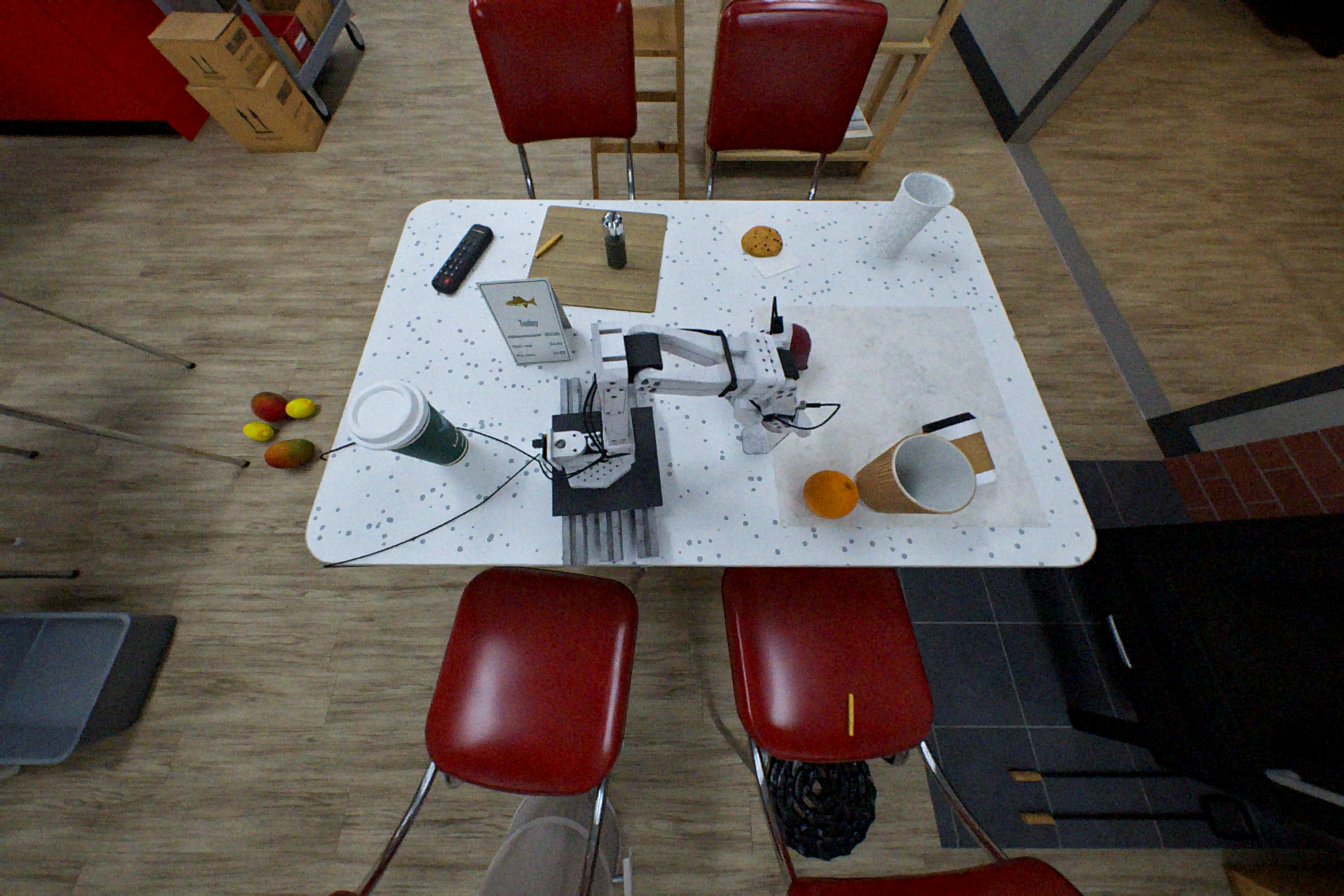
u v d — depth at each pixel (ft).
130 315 4.970
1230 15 7.719
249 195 5.781
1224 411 3.842
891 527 1.589
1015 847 3.079
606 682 2.128
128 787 3.208
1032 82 5.812
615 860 3.036
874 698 2.096
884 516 1.603
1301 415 3.394
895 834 3.109
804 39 2.576
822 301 2.014
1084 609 3.703
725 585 2.391
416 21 7.574
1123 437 4.377
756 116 2.949
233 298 5.074
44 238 5.455
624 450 1.240
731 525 1.590
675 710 3.414
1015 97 6.084
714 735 3.348
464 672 2.140
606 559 1.445
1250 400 3.675
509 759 1.999
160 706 3.417
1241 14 7.734
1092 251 5.407
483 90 6.753
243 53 5.137
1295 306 5.062
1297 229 5.570
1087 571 3.153
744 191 5.835
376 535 1.572
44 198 5.749
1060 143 6.261
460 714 2.067
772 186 5.876
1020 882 1.462
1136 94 6.750
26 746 3.087
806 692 2.104
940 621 3.662
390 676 3.504
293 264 5.289
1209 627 2.735
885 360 1.881
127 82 5.467
